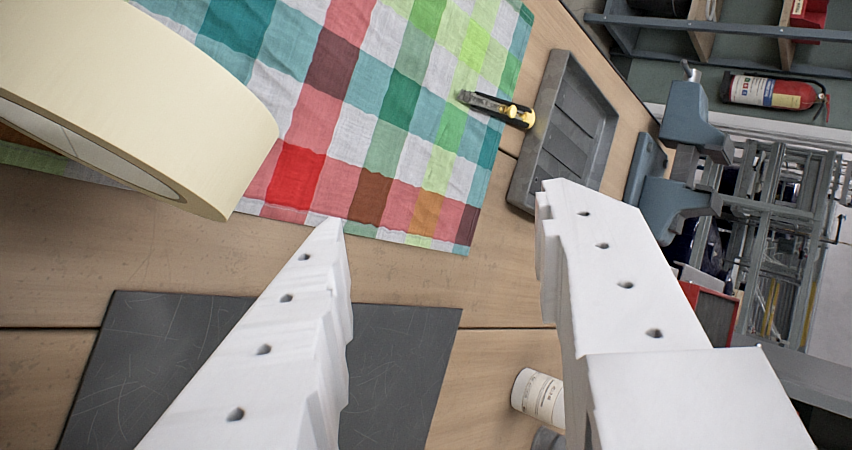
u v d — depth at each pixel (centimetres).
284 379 7.2
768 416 5.3
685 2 300.5
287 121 37.1
